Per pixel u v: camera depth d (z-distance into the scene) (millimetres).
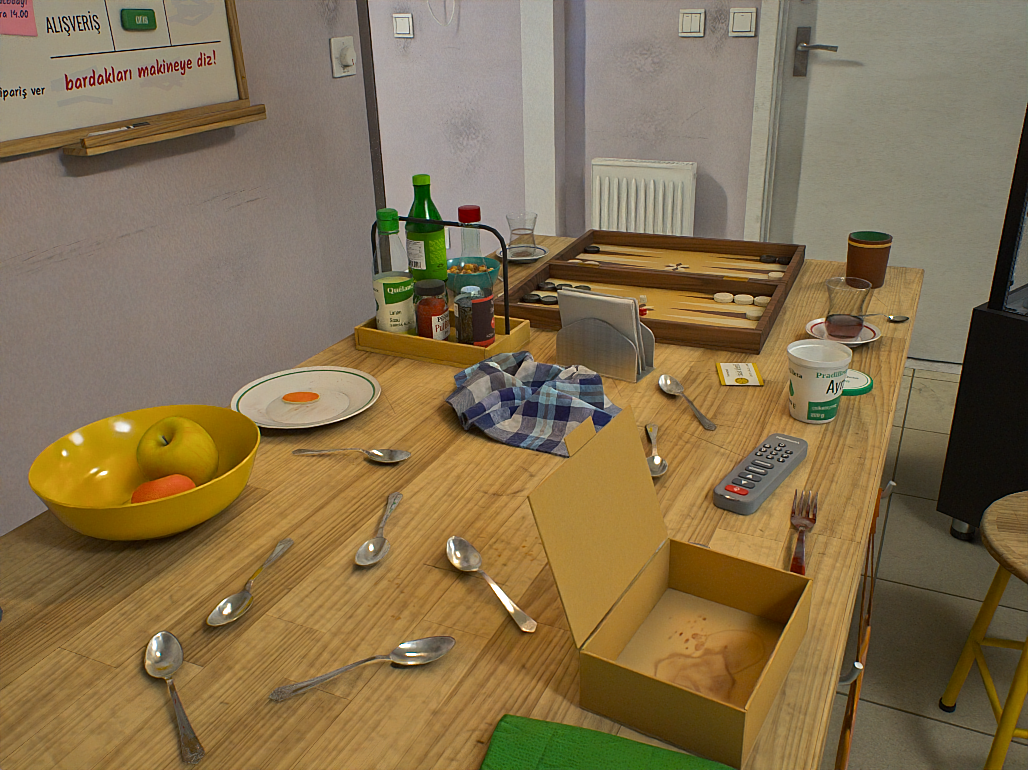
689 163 3121
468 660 744
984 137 2847
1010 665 1797
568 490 681
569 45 3206
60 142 1453
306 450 1080
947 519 2271
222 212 1823
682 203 3152
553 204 3352
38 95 1416
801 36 2951
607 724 677
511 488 992
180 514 867
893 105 2919
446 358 1308
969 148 2875
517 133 3414
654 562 772
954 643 1859
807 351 1136
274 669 741
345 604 816
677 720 644
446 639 753
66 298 1528
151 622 801
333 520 944
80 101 1484
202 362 1834
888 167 2993
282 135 1950
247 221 1891
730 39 2975
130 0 1542
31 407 1499
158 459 930
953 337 3108
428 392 1230
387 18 3462
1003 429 2002
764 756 646
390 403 1201
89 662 757
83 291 1556
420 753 657
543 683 717
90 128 1498
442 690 714
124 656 762
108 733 684
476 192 3581
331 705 703
